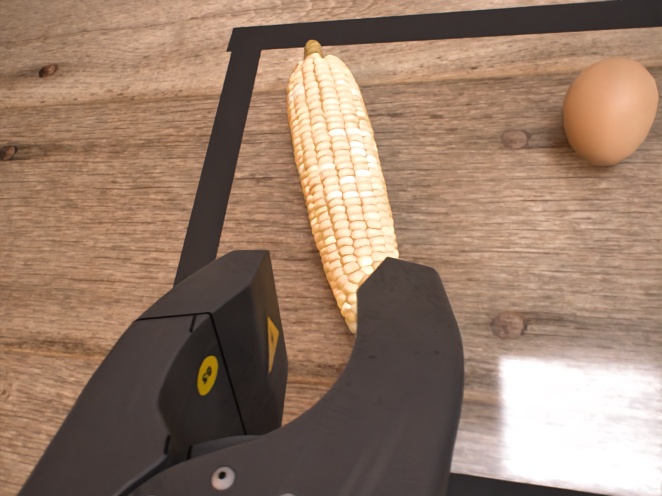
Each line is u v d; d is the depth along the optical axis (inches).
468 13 12.39
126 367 3.95
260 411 6.02
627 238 9.27
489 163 10.57
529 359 8.82
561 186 9.99
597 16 11.45
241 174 12.01
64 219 12.76
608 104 8.78
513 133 10.73
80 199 12.91
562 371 8.61
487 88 11.36
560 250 9.47
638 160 9.83
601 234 9.41
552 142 10.43
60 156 13.74
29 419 10.65
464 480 8.28
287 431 3.36
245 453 3.25
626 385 8.30
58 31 16.16
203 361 4.56
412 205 10.59
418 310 4.56
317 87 10.21
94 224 12.45
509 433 8.42
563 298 9.10
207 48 14.14
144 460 3.25
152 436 3.40
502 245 9.78
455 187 10.53
